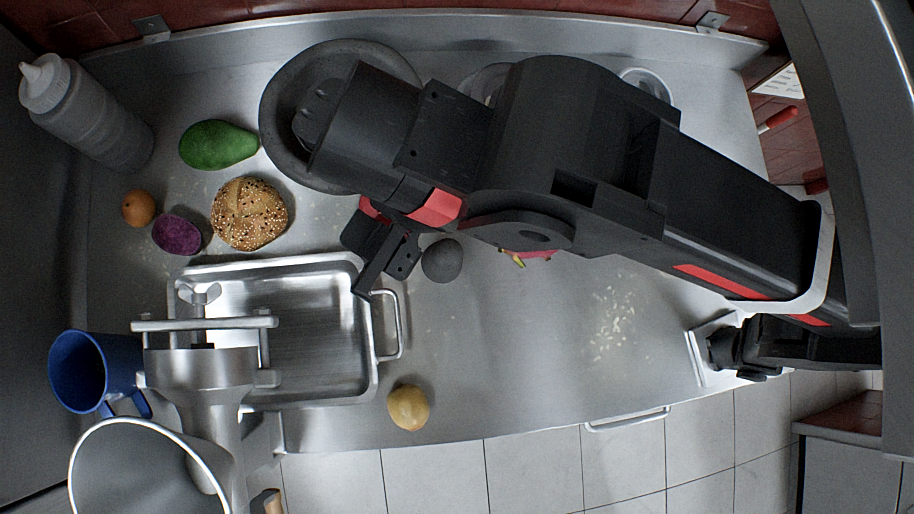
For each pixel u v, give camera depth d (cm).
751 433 152.3
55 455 41.3
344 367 55.4
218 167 55.3
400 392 52.6
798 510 147.4
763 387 156.0
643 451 146.1
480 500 136.8
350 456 134.2
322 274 56.9
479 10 56.3
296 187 58.5
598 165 16.2
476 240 60.4
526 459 140.9
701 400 151.8
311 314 55.9
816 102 13.5
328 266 55.8
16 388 36.9
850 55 10.1
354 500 131.8
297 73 48.7
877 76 9.3
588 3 56.9
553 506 139.2
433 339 57.6
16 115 39.1
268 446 50.9
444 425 55.9
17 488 32.2
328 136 19.5
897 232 9.3
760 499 148.3
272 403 50.3
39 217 45.1
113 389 41.5
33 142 43.2
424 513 133.9
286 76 47.9
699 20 59.8
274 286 55.9
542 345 59.2
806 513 135.8
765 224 18.4
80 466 24.1
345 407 54.7
